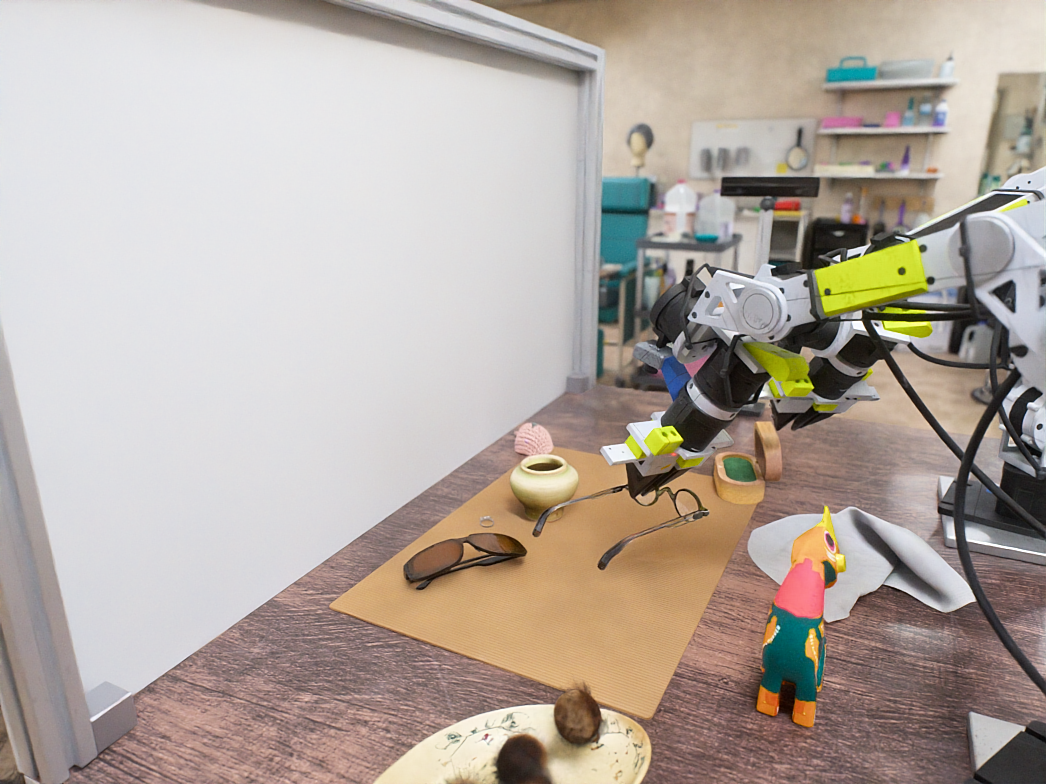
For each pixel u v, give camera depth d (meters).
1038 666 0.730
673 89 5.438
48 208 0.565
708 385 0.727
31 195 0.552
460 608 0.823
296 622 0.803
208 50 0.674
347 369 0.915
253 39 0.718
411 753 0.585
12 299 0.550
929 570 0.835
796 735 0.644
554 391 1.536
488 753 0.610
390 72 0.914
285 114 0.768
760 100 5.209
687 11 5.252
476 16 1.014
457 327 1.143
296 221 0.803
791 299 0.633
